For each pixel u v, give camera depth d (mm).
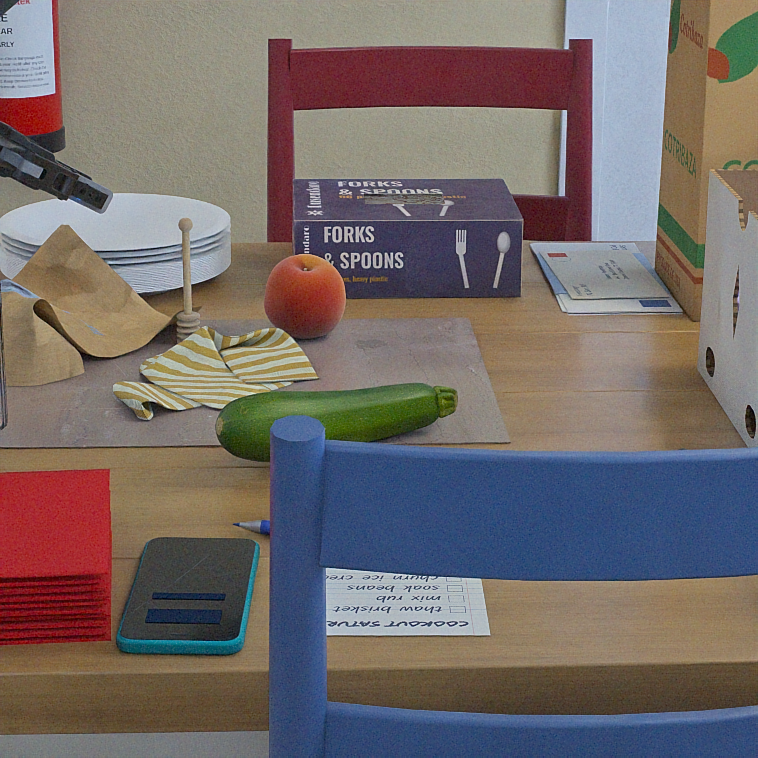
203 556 1227
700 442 1454
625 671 1114
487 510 931
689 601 1191
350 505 941
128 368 1602
